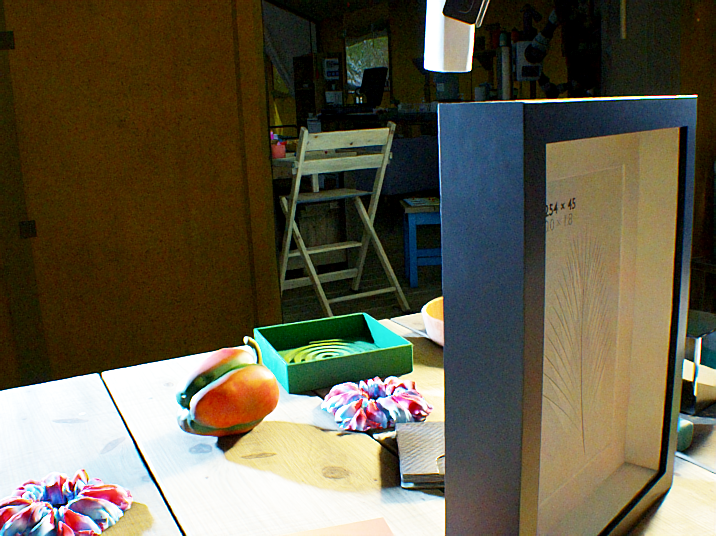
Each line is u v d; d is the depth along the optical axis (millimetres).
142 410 742
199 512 548
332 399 711
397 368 805
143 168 1779
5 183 1641
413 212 4087
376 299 4011
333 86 9165
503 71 4846
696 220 2684
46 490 557
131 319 1840
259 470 610
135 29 1703
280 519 535
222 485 587
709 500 519
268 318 2008
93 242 1760
